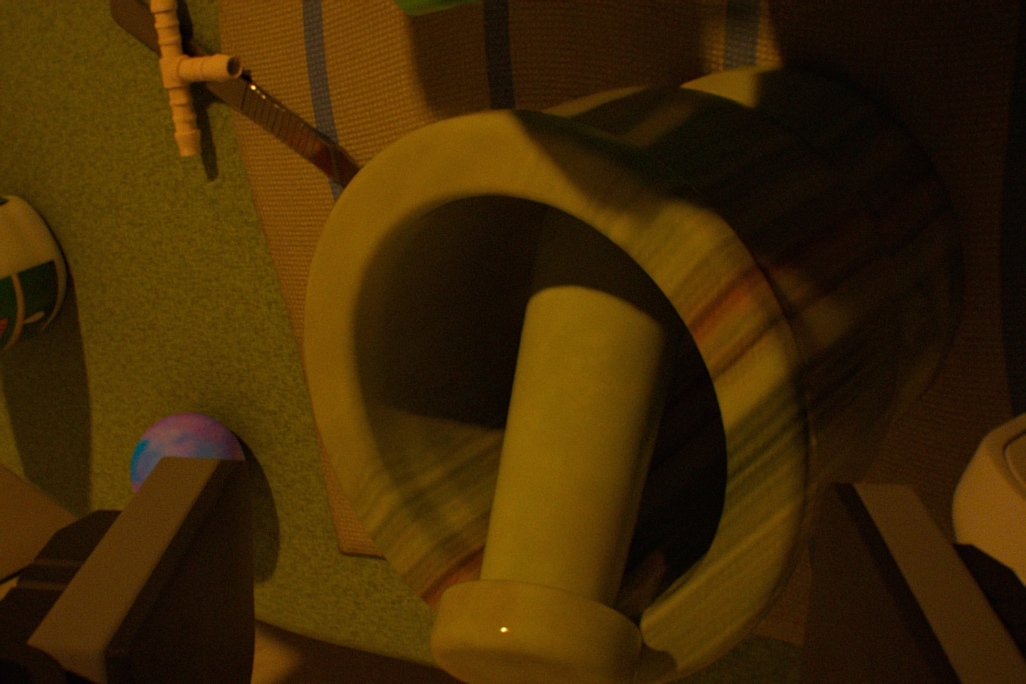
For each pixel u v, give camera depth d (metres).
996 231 0.261
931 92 0.261
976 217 0.263
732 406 0.200
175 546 0.098
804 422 0.197
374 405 0.258
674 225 0.197
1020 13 0.243
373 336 0.255
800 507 0.200
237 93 0.385
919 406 0.284
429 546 0.255
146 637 0.087
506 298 0.280
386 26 0.346
